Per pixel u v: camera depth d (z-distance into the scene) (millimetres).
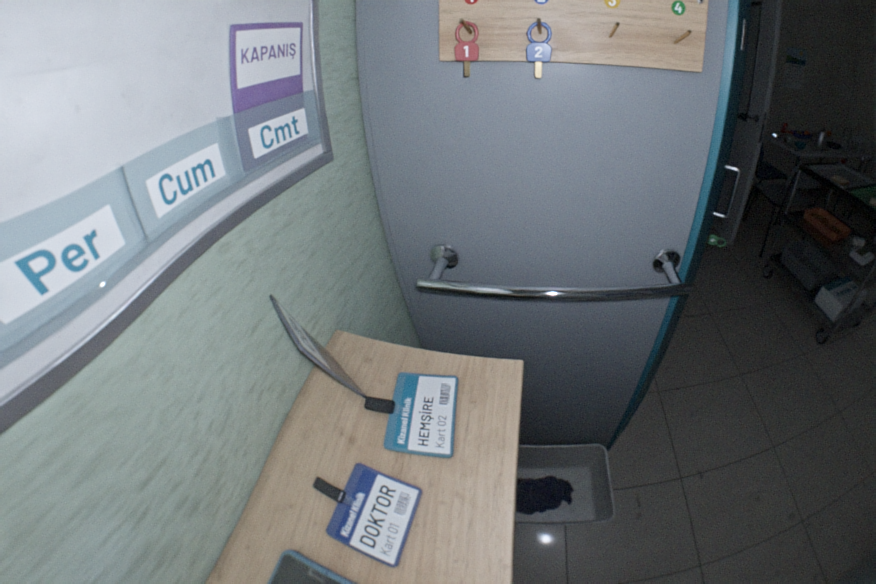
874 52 2357
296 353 201
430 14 334
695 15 328
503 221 423
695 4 323
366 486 112
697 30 333
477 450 181
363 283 361
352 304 326
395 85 359
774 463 597
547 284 463
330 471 112
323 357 191
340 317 295
